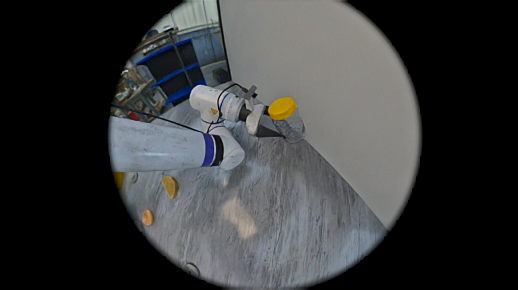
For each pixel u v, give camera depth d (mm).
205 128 309
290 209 306
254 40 363
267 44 328
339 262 138
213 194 327
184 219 242
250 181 371
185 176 355
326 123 335
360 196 297
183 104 706
